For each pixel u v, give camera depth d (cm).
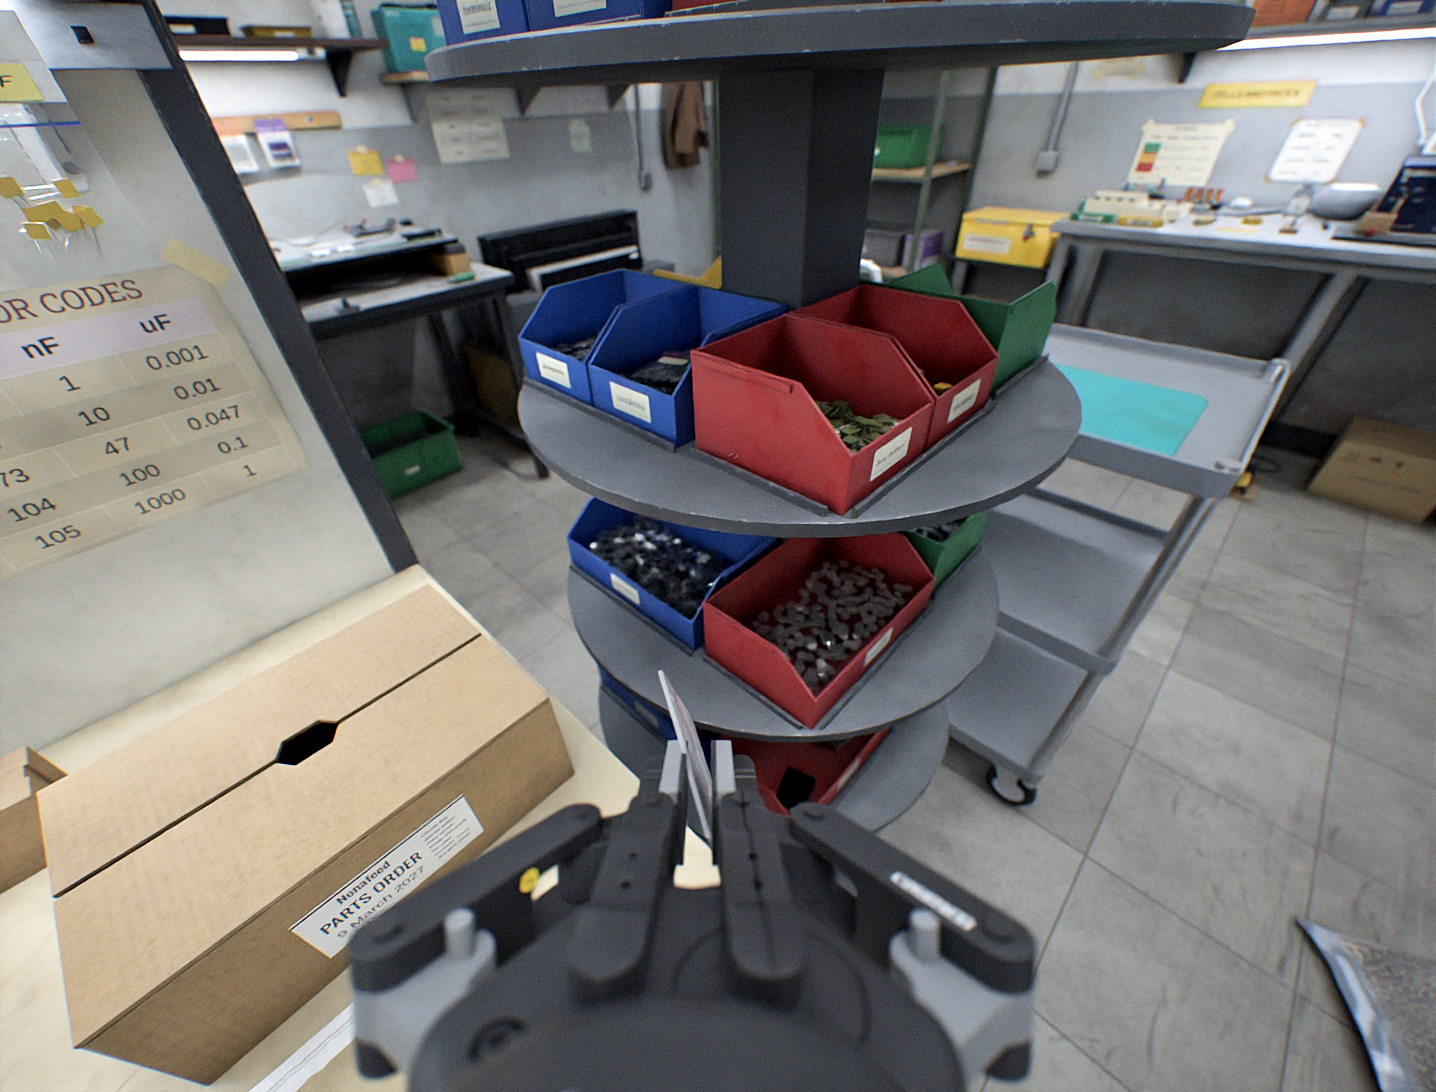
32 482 45.2
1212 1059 91.7
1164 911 108.1
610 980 8.8
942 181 274.9
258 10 171.9
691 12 28.8
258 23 172.9
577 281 59.3
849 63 31.8
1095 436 76.4
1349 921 105.7
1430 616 162.8
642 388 47.1
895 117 275.8
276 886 32.2
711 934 10.6
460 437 272.1
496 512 221.3
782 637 61.6
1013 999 10.0
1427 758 129.8
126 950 30.0
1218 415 84.4
